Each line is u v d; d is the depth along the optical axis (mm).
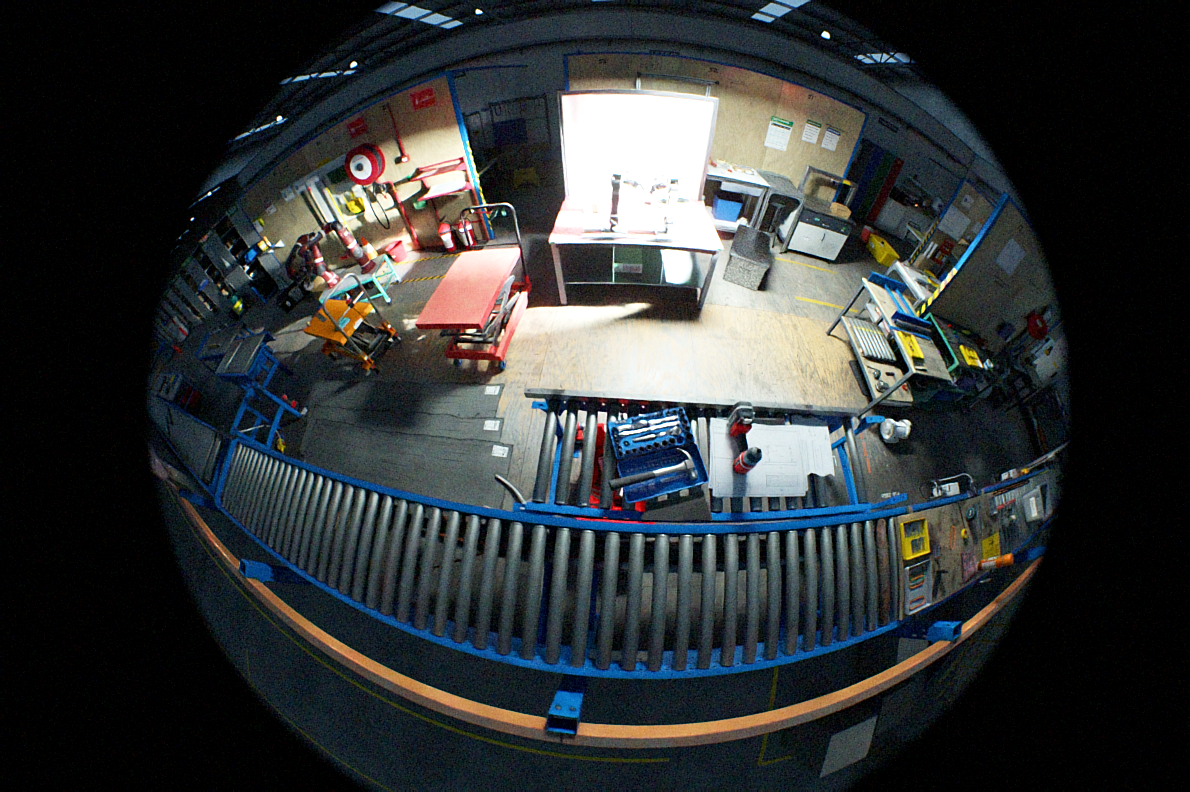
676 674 707
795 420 1206
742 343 2432
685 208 2337
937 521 821
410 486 1832
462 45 2235
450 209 2879
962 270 1139
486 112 3588
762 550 942
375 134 1789
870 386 1899
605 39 2428
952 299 1400
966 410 2061
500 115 3688
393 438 2007
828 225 2685
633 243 2006
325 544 862
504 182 4457
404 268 3167
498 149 4182
